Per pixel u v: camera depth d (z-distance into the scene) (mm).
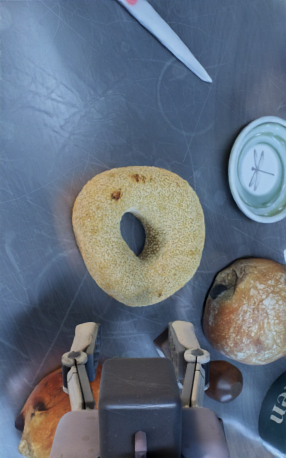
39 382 341
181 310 401
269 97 426
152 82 361
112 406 120
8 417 332
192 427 141
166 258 347
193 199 350
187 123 383
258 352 387
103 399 122
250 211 400
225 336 385
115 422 121
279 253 456
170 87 370
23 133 315
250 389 457
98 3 332
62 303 344
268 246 447
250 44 407
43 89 318
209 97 391
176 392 124
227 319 381
